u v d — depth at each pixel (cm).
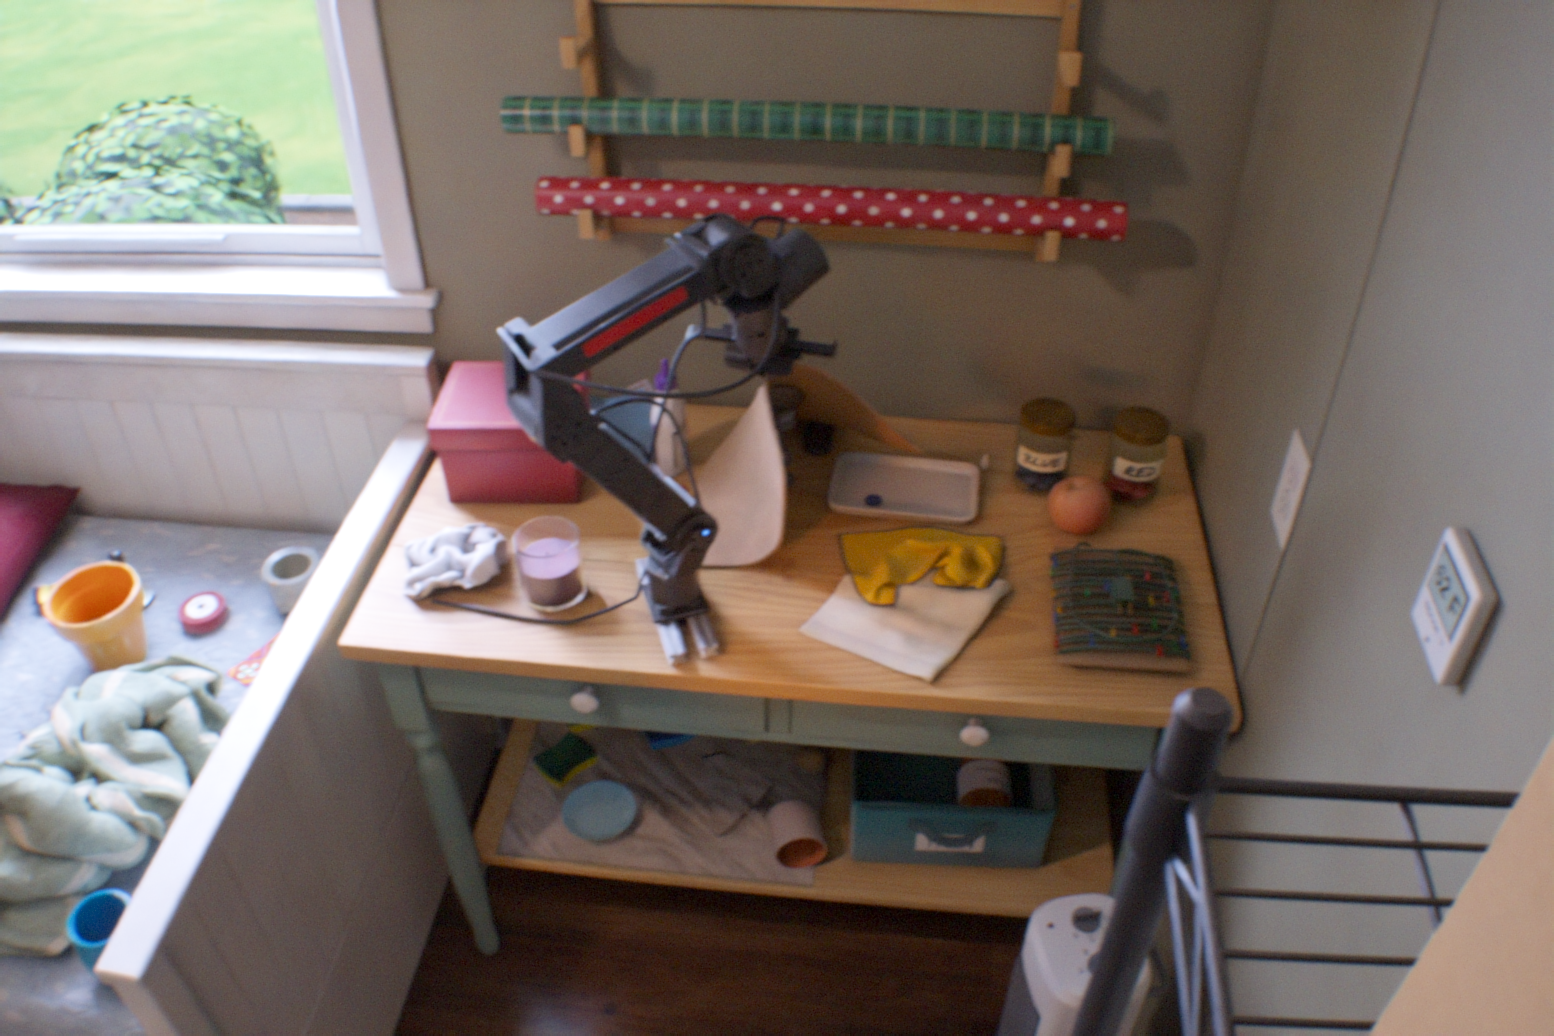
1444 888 84.9
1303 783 39.7
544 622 152.9
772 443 148.0
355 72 161.5
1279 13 140.4
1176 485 172.8
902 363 181.7
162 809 152.6
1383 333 105.5
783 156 163.7
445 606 155.9
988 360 179.5
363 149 168.8
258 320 189.5
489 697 158.9
